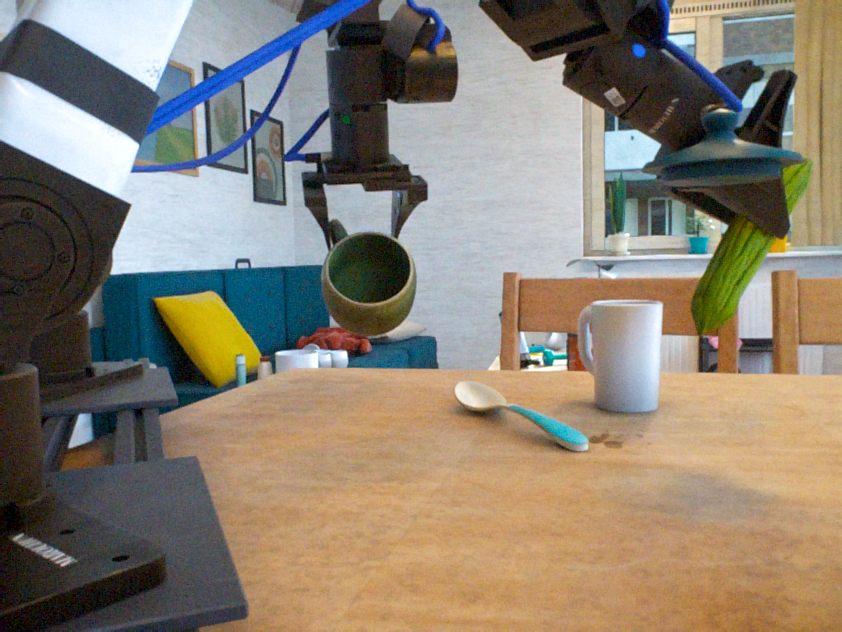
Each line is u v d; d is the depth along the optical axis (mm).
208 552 279
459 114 4304
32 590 227
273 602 317
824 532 380
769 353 3908
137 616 230
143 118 307
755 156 398
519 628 290
